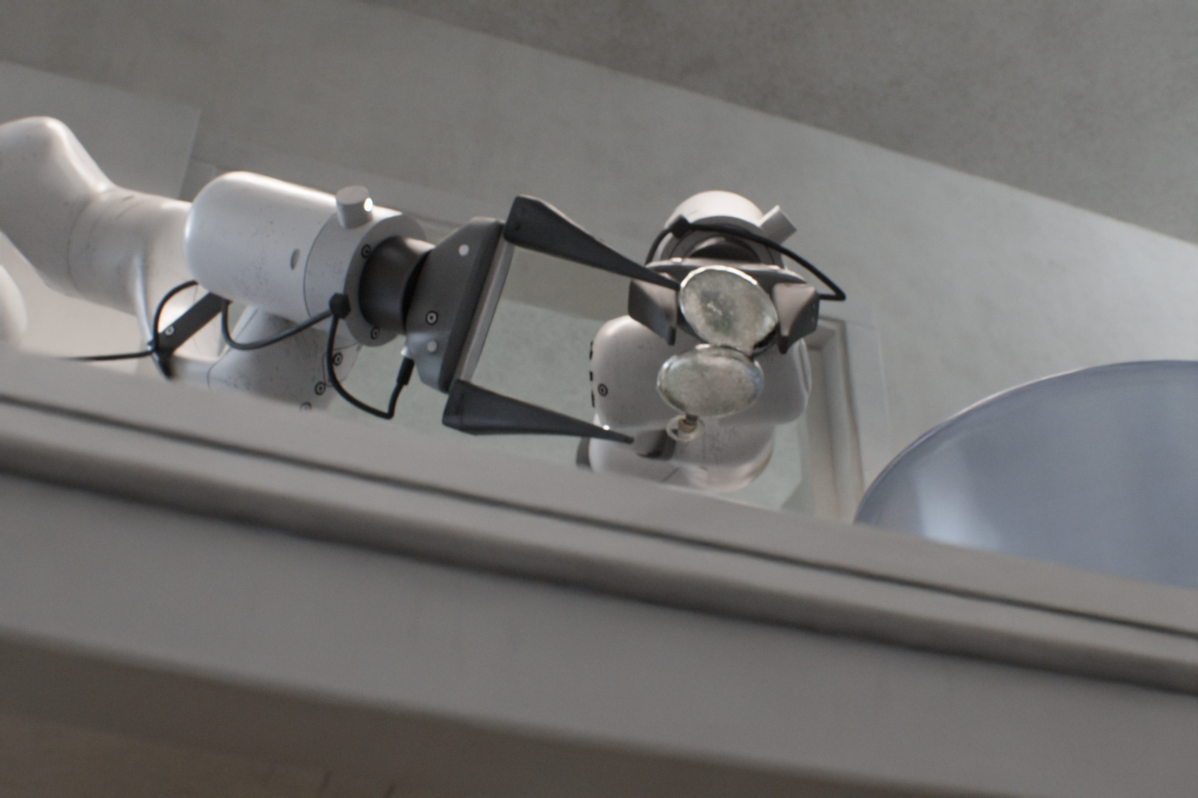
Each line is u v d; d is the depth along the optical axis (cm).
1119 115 251.4
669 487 32.8
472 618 30.6
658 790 31.6
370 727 29.4
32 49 205.4
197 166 201.9
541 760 30.5
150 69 210.8
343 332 86.0
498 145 225.7
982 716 33.3
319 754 30.4
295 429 30.5
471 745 30.0
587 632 31.3
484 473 31.4
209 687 28.3
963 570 34.2
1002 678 34.2
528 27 238.7
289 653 28.8
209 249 88.6
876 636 33.5
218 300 97.0
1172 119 251.8
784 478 330.0
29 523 28.4
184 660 27.9
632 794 31.7
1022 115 251.8
